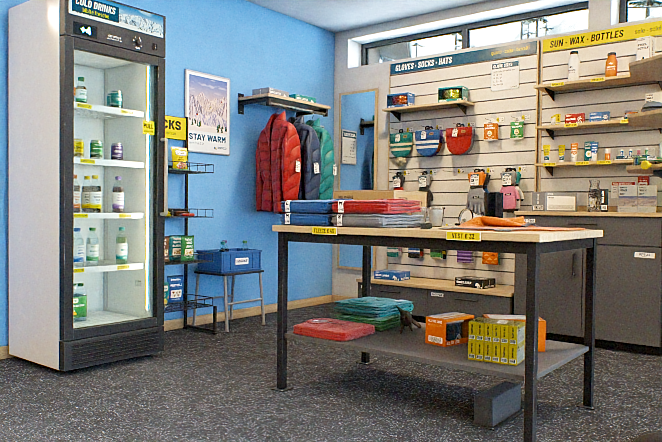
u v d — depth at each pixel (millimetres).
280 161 4647
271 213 5190
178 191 4448
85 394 2871
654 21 4132
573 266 4006
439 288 4628
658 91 4104
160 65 3539
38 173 3275
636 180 4193
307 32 5489
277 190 4645
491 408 2477
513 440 2355
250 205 5001
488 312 4401
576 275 4024
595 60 4357
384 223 2619
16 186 3428
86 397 2826
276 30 5185
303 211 2880
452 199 5040
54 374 3208
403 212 2728
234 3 4818
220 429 2436
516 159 4706
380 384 3092
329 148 4930
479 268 4902
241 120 4904
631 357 3734
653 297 3746
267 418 2571
